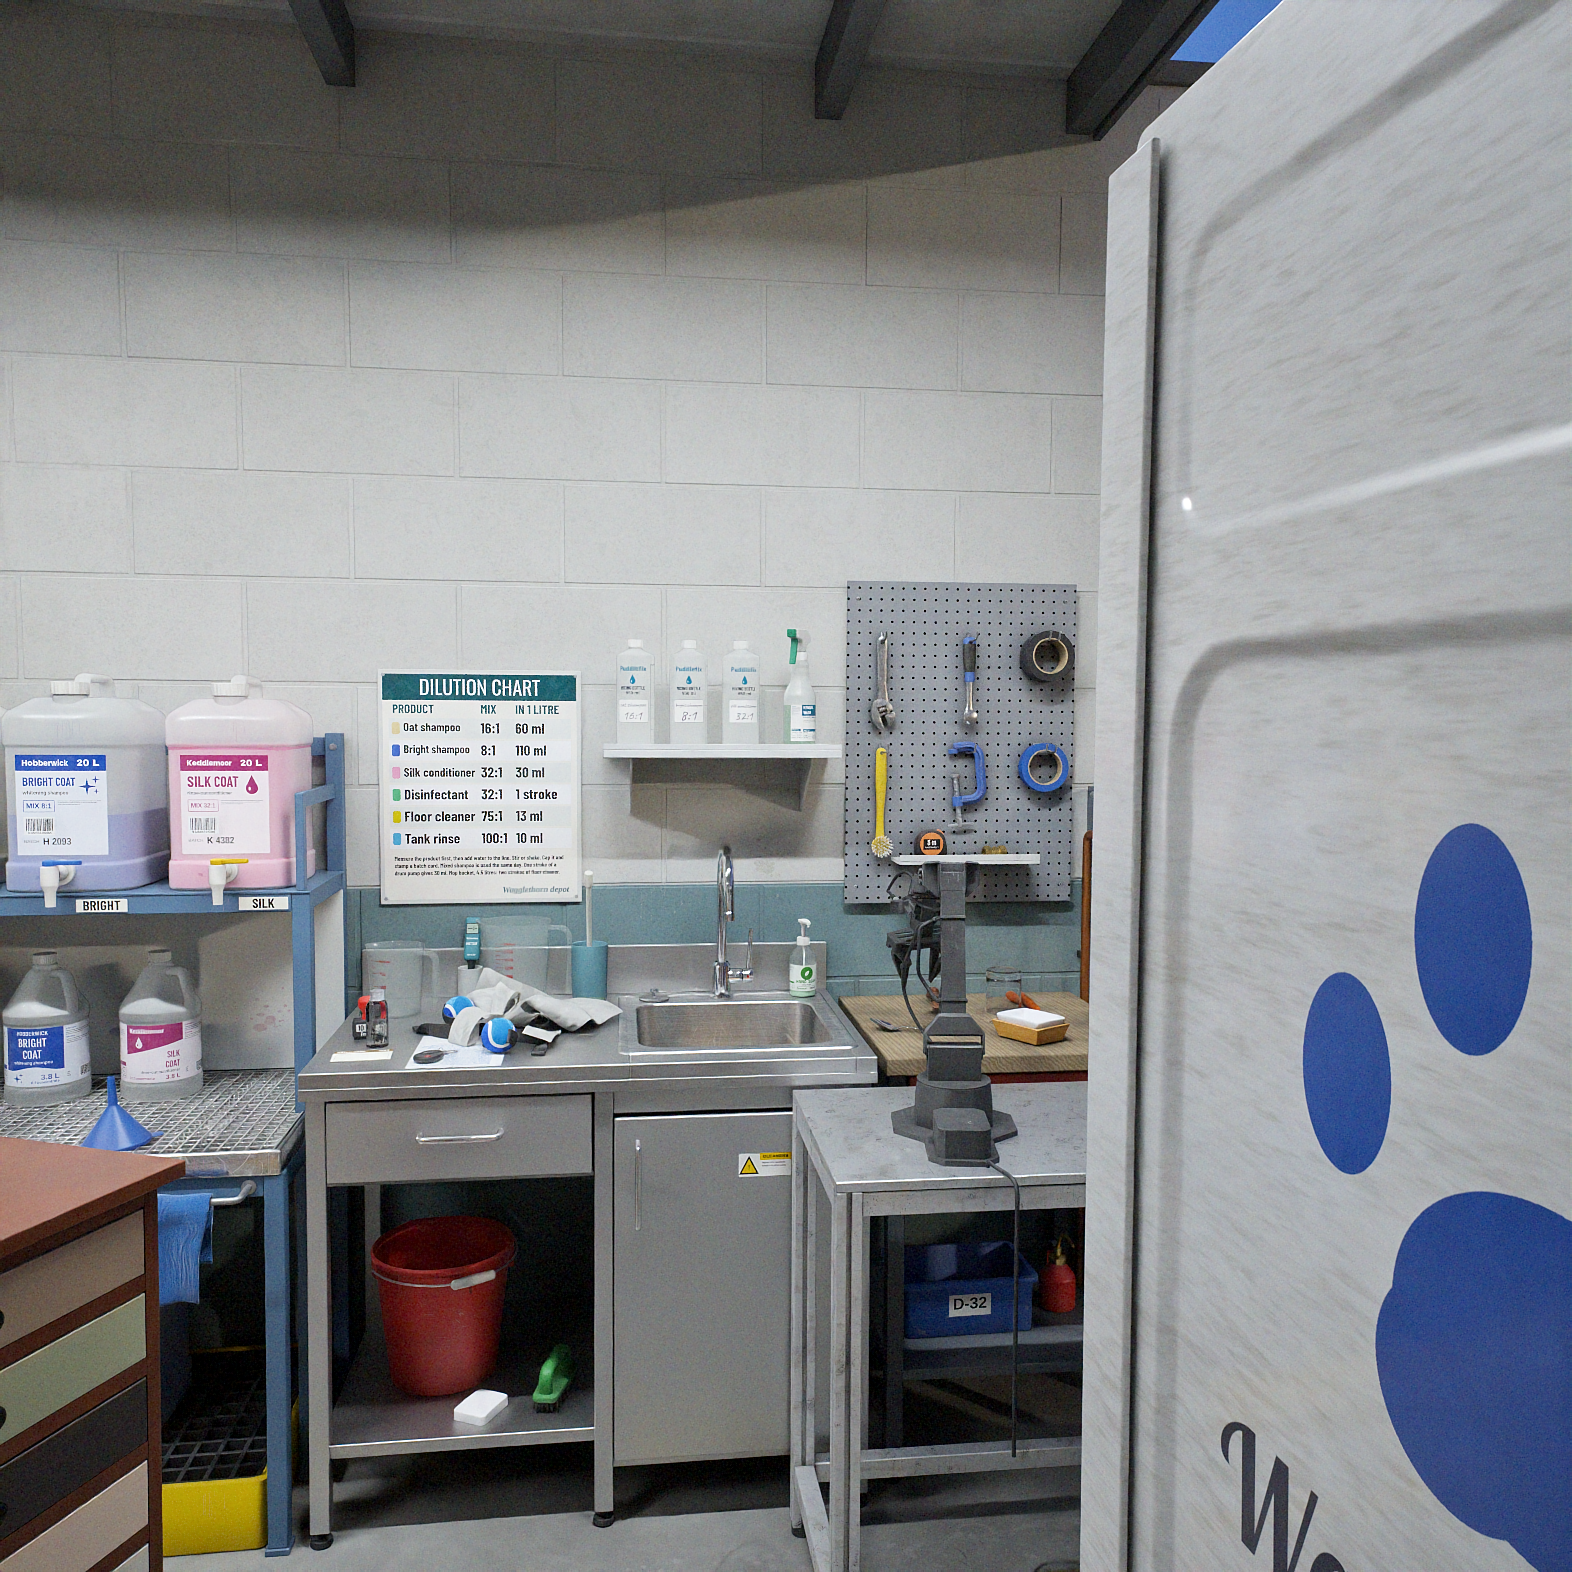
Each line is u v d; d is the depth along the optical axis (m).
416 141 2.837
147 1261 1.195
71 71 2.743
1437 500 0.675
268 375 2.830
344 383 2.850
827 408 2.986
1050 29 2.791
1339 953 0.775
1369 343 0.736
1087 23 2.767
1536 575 0.611
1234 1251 0.893
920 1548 2.424
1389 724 0.730
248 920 2.851
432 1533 2.463
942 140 2.979
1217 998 0.911
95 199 2.765
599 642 2.956
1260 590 0.834
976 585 3.033
